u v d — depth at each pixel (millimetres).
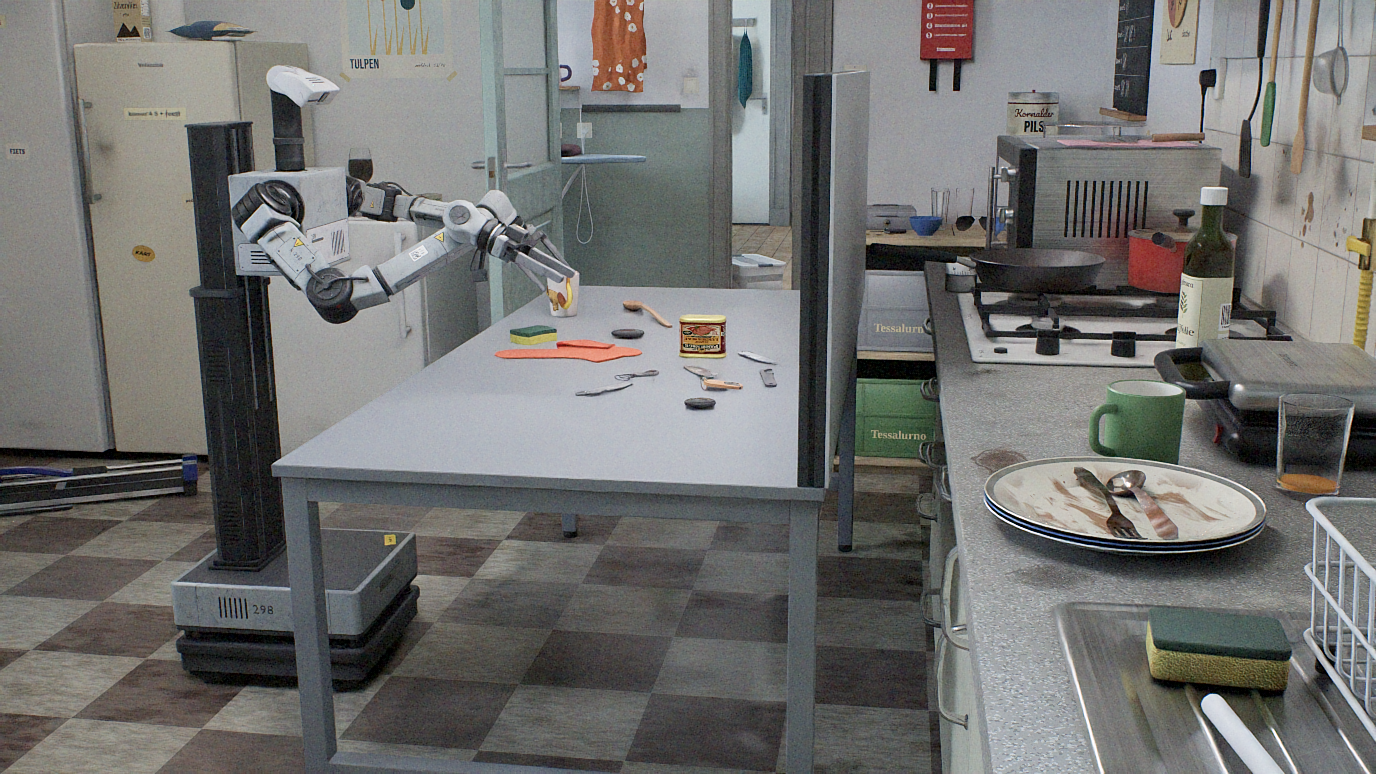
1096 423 1414
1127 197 2525
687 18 7079
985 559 1205
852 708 2846
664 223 7356
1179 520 1260
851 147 2392
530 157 4406
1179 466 1370
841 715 2816
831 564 3671
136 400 4582
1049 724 902
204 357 2875
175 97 4305
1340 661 915
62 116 4358
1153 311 2164
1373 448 1441
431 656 3108
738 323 3194
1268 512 1326
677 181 7291
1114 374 1924
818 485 1943
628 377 2634
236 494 2941
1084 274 2315
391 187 3269
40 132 4383
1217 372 1559
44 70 4330
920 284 4315
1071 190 2537
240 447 2920
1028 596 1120
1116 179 2521
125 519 4062
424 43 4780
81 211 4462
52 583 3554
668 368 2721
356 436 2229
